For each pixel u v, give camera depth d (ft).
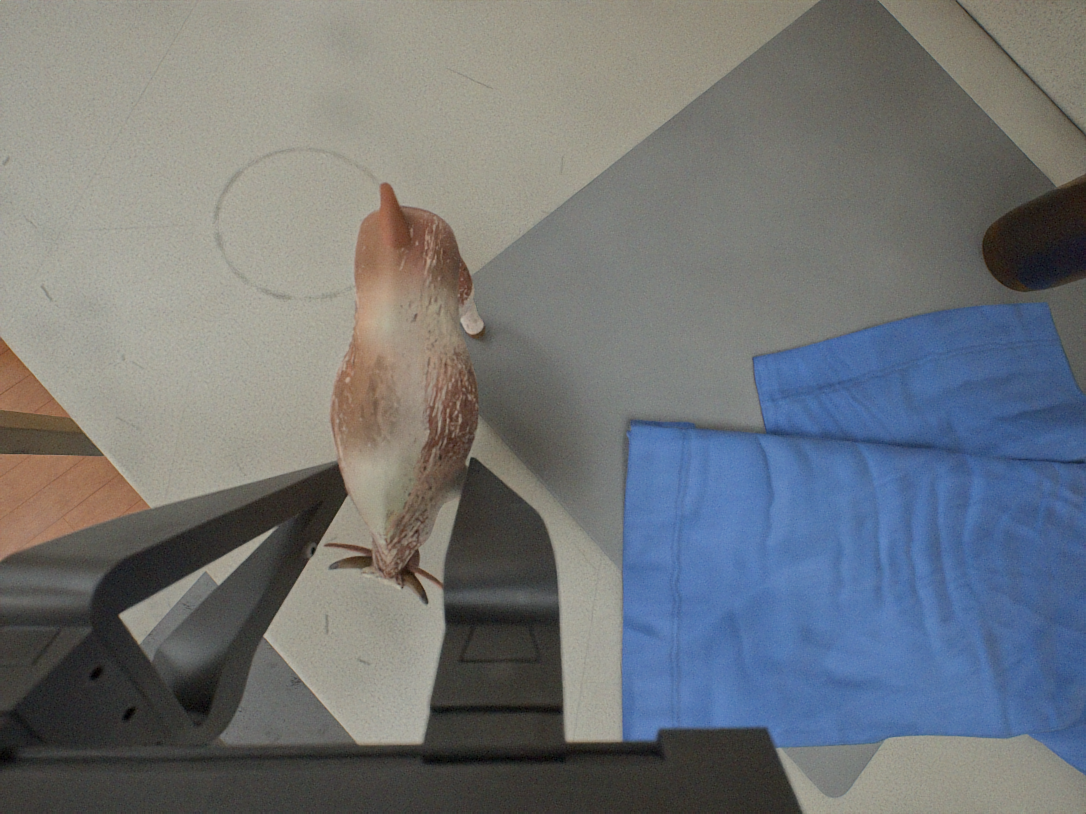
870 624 0.608
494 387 0.619
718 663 0.596
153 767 0.179
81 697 0.215
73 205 0.590
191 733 0.283
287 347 0.600
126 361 0.571
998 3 0.811
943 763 0.633
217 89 0.639
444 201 0.659
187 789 0.165
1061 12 0.766
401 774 0.170
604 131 0.711
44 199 0.587
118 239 0.592
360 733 0.545
